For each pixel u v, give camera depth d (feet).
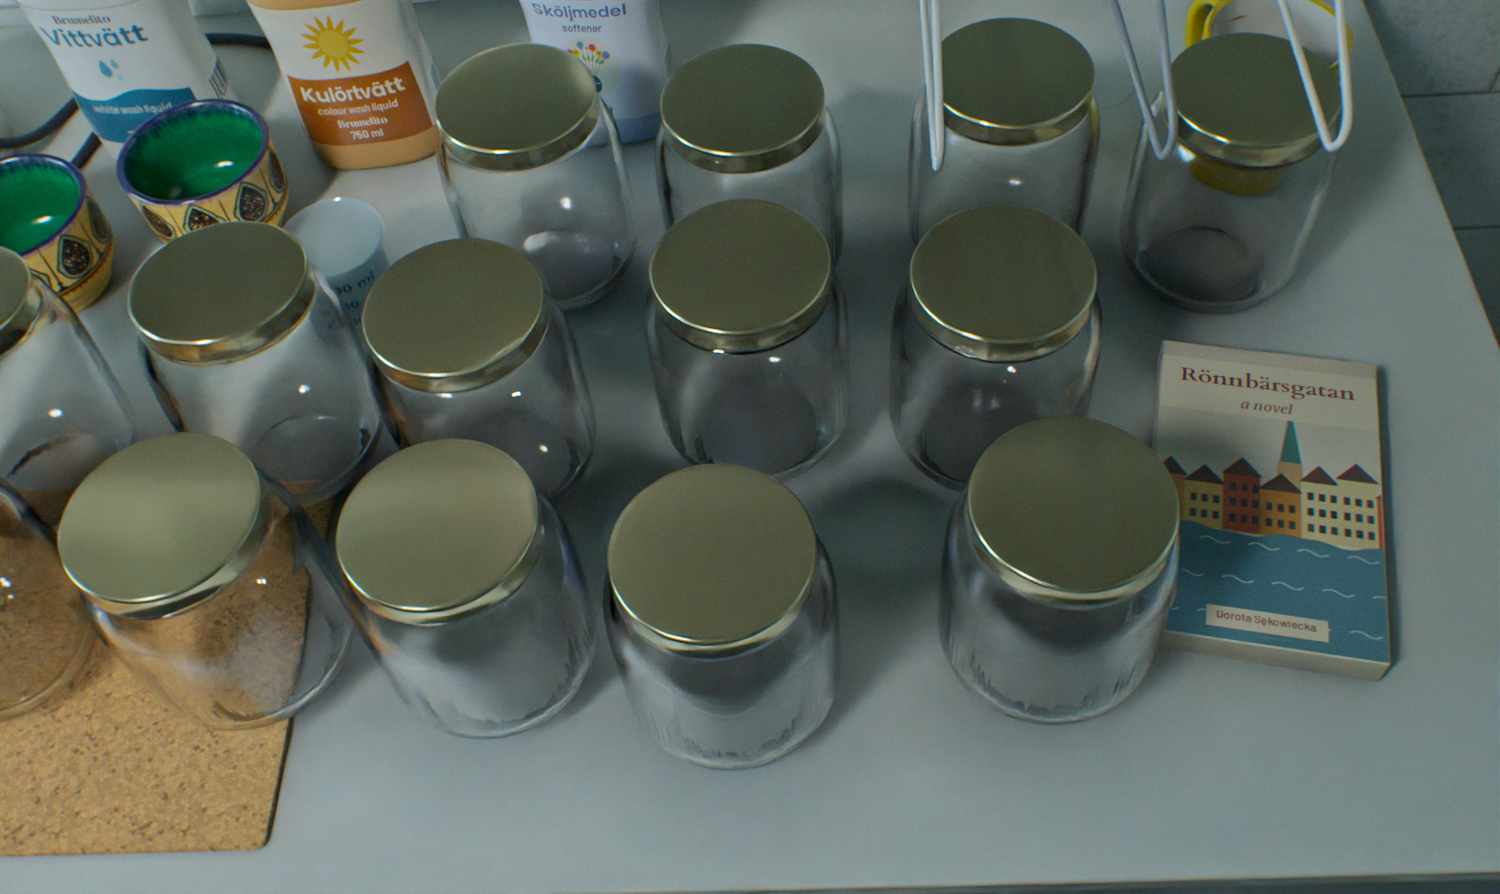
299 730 2.224
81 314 2.766
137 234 2.884
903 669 2.218
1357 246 2.657
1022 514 1.848
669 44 3.119
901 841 2.061
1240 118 2.243
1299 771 2.083
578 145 2.364
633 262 2.752
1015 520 1.844
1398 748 2.093
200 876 2.098
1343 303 2.581
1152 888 2.000
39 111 3.125
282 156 2.990
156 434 2.583
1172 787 2.081
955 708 2.175
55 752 2.214
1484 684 2.142
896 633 2.255
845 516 2.387
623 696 2.222
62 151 3.044
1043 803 2.080
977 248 2.120
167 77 2.794
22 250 2.798
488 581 1.842
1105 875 2.014
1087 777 2.098
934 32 1.736
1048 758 2.119
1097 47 3.023
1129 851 2.031
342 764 2.186
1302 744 2.106
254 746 2.198
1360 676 2.154
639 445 2.499
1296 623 2.156
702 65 2.399
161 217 2.660
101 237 2.708
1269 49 2.331
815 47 3.082
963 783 2.105
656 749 2.167
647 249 2.769
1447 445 2.391
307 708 2.245
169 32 2.737
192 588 1.855
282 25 2.636
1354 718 2.124
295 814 2.144
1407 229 2.673
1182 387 2.423
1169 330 2.571
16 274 2.214
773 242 2.154
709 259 2.142
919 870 2.035
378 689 2.256
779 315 2.070
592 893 2.048
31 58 3.234
